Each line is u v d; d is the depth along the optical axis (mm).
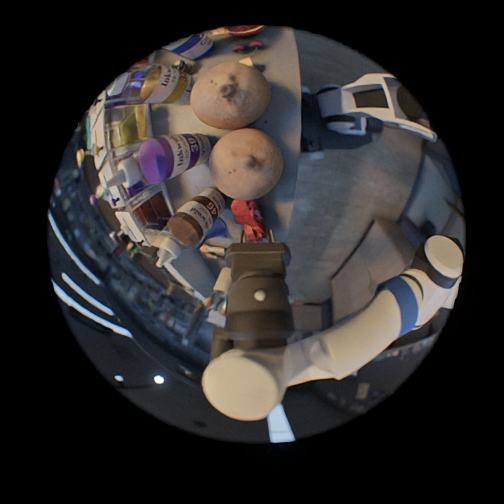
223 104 82
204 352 2333
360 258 1180
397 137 327
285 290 138
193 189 271
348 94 124
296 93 100
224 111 92
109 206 759
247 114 104
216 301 650
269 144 128
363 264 1095
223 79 52
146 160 100
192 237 189
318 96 211
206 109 87
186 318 2948
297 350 106
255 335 88
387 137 404
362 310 81
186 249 385
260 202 267
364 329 57
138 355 846
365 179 791
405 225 732
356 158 702
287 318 107
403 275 68
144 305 3099
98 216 622
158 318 2798
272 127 156
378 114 89
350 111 162
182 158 126
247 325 95
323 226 1285
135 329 1979
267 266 173
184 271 375
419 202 555
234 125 121
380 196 825
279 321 99
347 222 1166
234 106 87
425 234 567
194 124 159
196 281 451
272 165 140
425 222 581
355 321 72
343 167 805
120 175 61
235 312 111
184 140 118
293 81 82
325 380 1016
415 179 447
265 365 54
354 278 1224
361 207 994
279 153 145
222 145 123
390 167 580
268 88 76
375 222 942
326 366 67
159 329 2367
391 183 675
